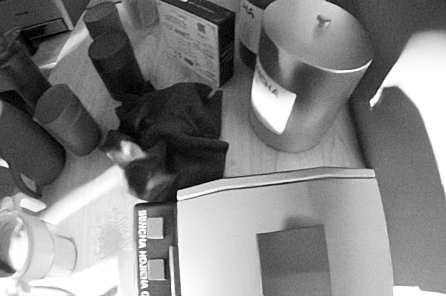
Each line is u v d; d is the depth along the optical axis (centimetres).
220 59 35.3
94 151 35.7
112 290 27.2
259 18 32.6
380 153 32.1
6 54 23.8
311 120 28.0
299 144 33.7
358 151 36.6
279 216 17.2
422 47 20.9
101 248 29.6
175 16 33.4
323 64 20.5
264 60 25.0
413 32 21.9
